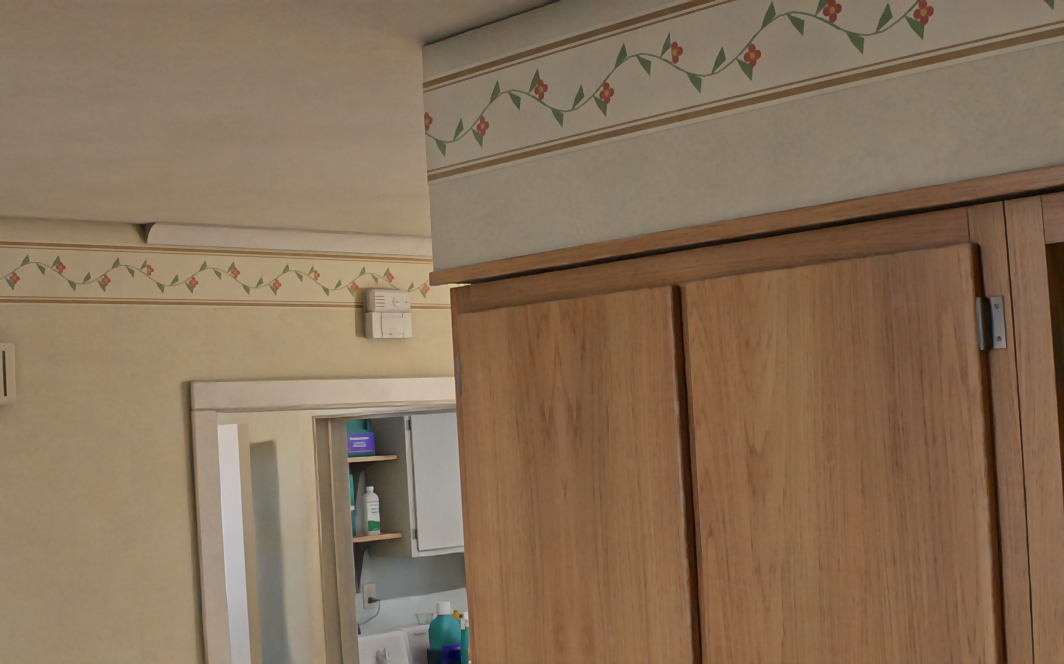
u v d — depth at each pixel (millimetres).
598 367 1715
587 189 1714
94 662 3109
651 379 1660
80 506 3120
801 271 1518
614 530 1698
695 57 1601
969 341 1383
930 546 1412
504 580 1825
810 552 1510
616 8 1682
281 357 3499
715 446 1597
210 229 3358
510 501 1817
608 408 1705
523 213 1788
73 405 3129
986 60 1358
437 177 1895
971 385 1382
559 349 1759
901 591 1434
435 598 7294
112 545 3163
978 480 1376
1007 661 1370
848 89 1466
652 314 1658
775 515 1541
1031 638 1353
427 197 3161
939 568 1405
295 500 4986
